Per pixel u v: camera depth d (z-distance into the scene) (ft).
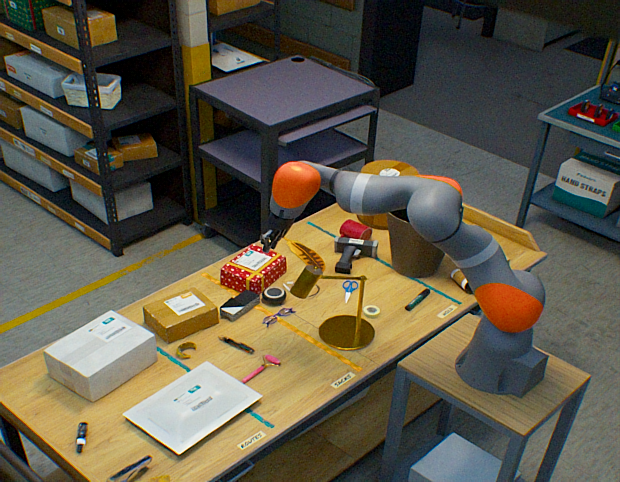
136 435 8.423
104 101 13.745
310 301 10.180
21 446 9.679
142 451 8.262
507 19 23.276
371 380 9.699
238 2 14.349
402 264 10.511
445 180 8.014
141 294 14.307
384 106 20.243
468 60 22.575
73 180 14.683
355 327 9.776
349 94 13.435
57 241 15.467
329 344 9.531
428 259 10.359
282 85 13.632
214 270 10.620
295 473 10.516
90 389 8.600
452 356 9.360
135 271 14.812
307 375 9.167
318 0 19.185
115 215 14.550
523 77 21.797
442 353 9.395
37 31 13.462
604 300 14.517
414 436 11.938
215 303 10.102
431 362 9.274
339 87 13.630
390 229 10.314
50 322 13.672
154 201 16.019
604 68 15.180
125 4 13.963
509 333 8.658
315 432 11.068
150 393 8.889
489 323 8.742
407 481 10.737
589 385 12.851
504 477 9.025
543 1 1.819
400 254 10.418
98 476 8.005
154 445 8.326
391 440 10.120
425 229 7.758
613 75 15.255
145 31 13.583
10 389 8.880
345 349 9.491
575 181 15.190
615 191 14.965
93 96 12.913
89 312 13.897
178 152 15.129
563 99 20.818
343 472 10.686
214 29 13.894
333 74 14.021
